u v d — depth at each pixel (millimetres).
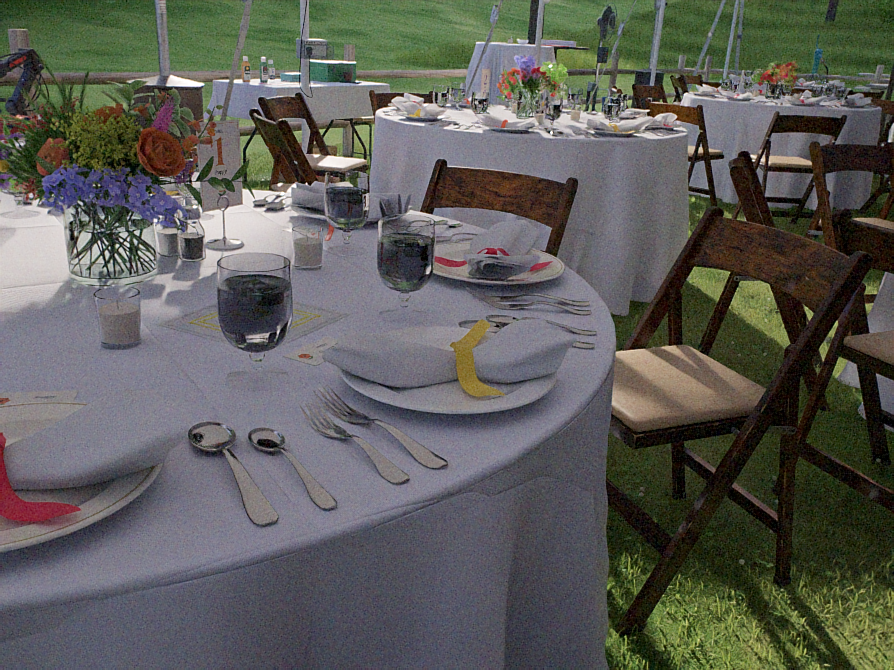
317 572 657
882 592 1847
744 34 34674
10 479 653
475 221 3495
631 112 4238
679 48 30161
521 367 899
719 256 1875
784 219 5828
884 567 1906
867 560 1961
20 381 875
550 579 957
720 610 1756
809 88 9429
